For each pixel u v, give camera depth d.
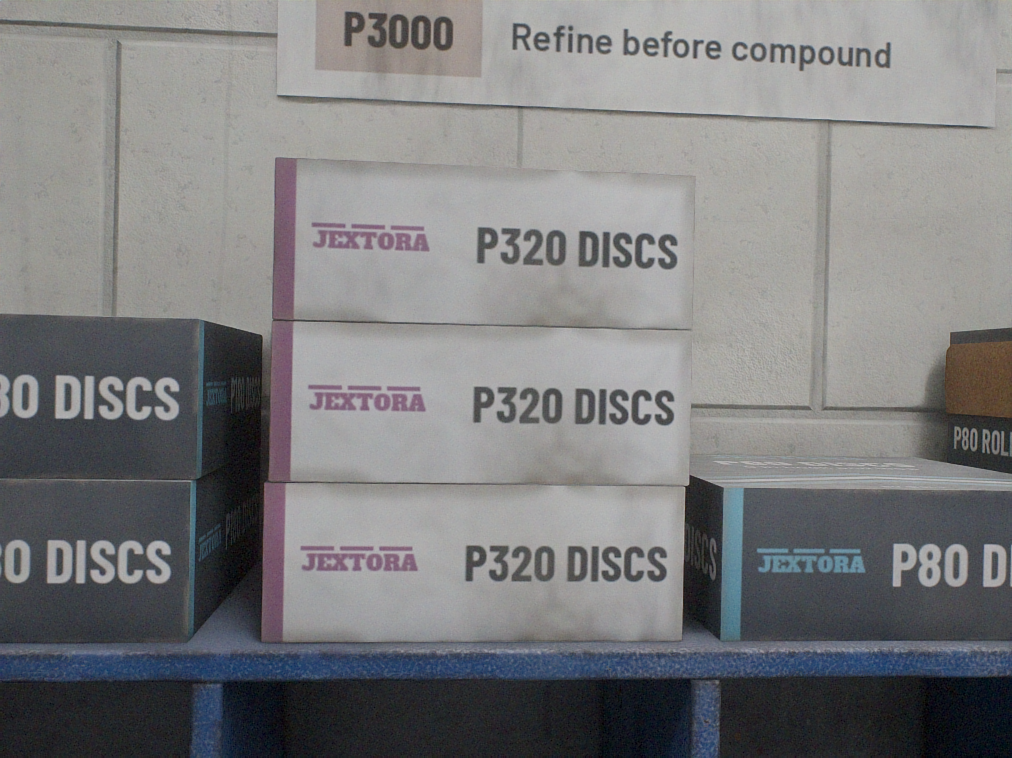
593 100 0.567
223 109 0.551
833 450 0.583
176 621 0.376
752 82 0.575
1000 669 0.393
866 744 0.574
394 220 0.381
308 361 0.379
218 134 0.551
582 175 0.389
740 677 0.384
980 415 0.540
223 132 0.551
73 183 0.544
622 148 0.571
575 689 0.559
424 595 0.384
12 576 0.371
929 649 0.391
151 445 0.376
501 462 0.386
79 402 0.373
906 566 0.401
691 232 0.394
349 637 0.382
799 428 0.581
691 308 0.394
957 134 0.588
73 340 0.373
